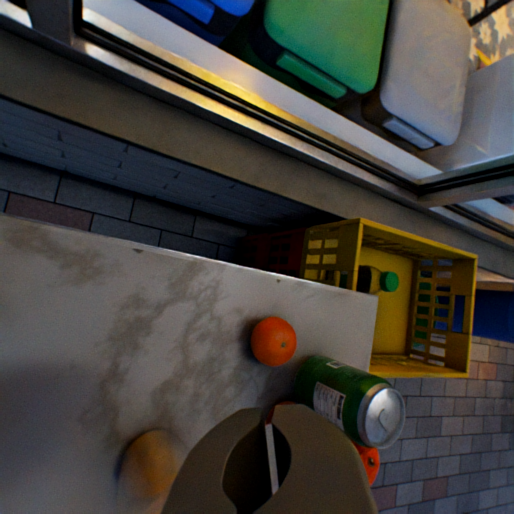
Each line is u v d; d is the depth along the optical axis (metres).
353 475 0.104
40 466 0.274
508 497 2.009
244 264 1.124
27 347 0.271
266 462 0.161
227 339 0.357
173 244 1.066
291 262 0.869
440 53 0.884
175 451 0.267
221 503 0.099
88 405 0.291
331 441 0.123
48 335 0.278
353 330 0.446
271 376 0.383
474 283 0.871
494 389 1.975
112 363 0.301
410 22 0.832
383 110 0.845
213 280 0.351
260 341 0.344
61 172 0.919
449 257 0.912
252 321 0.372
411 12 0.835
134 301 0.312
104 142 0.654
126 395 0.306
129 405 0.308
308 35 0.678
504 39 2.096
